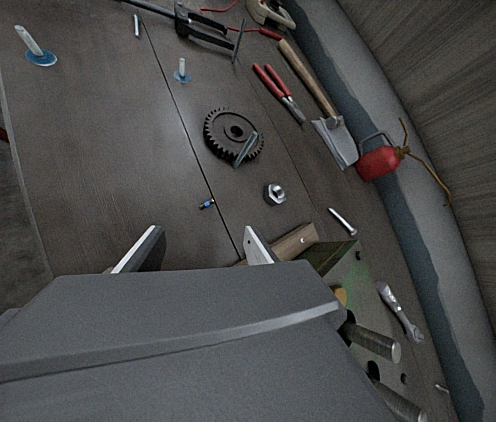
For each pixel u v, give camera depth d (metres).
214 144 0.182
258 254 0.090
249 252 0.109
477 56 0.193
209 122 0.186
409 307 0.365
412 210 0.372
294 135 0.286
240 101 0.243
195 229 0.165
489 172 0.227
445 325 0.376
